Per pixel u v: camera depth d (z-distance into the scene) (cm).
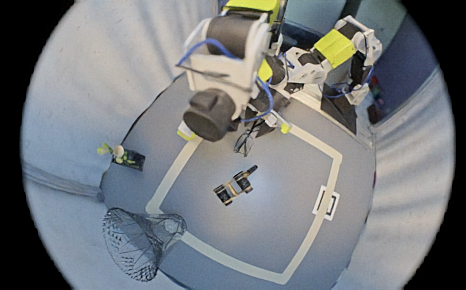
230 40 10.0
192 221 28.5
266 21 10.6
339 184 32.5
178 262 23.2
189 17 30.1
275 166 34.6
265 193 31.9
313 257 23.9
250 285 21.1
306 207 30.3
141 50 25.0
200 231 27.6
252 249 26.1
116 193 28.8
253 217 29.5
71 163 15.0
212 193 31.6
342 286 13.5
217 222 28.8
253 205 30.7
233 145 36.6
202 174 33.3
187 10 26.6
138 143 36.0
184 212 29.3
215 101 12.4
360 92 26.6
